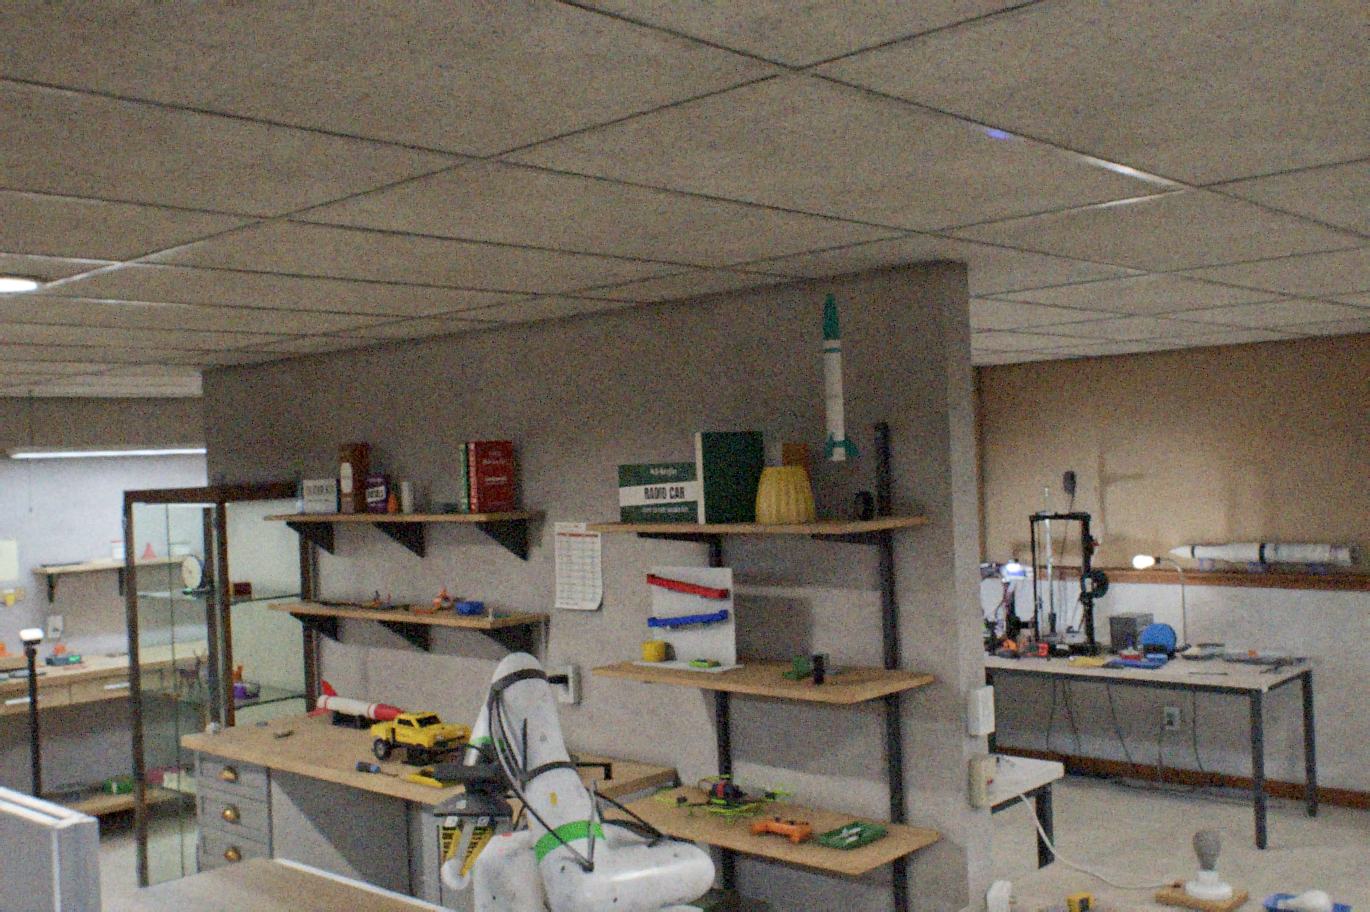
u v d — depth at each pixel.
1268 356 6.959
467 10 1.407
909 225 2.881
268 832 4.628
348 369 5.226
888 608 3.542
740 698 3.928
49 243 2.661
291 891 3.256
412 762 4.298
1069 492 7.712
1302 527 6.871
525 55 1.570
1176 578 7.153
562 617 4.437
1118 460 7.523
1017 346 6.594
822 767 3.734
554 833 2.299
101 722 7.421
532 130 1.924
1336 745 6.649
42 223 2.455
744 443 3.544
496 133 1.933
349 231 2.669
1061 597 7.616
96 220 2.448
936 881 3.496
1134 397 7.450
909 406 3.509
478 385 4.695
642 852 2.353
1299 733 6.766
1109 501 7.566
